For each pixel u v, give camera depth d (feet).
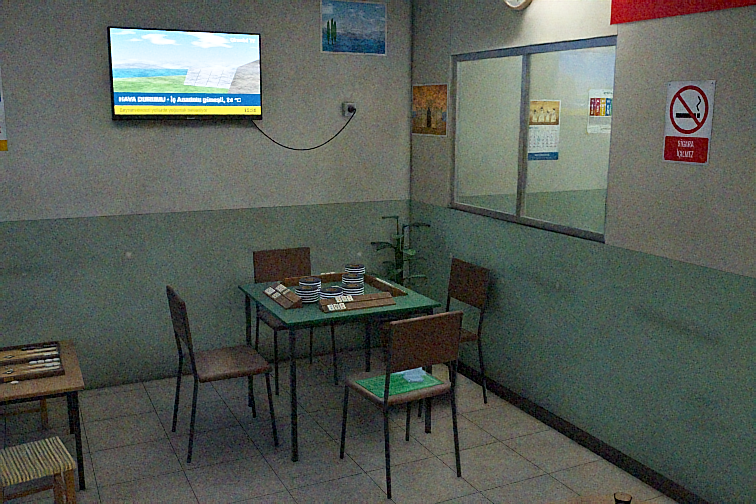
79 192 14.393
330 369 16.413
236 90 15.079
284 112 15.953
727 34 9.499
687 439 10.610
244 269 16.164
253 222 16.071
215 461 12.066
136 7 14.270
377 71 16.753
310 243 16.752
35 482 11.321
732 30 9.427
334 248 17.039
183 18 14.692
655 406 11.121
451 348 11.126
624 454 11.781
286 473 11.683
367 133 16.908
